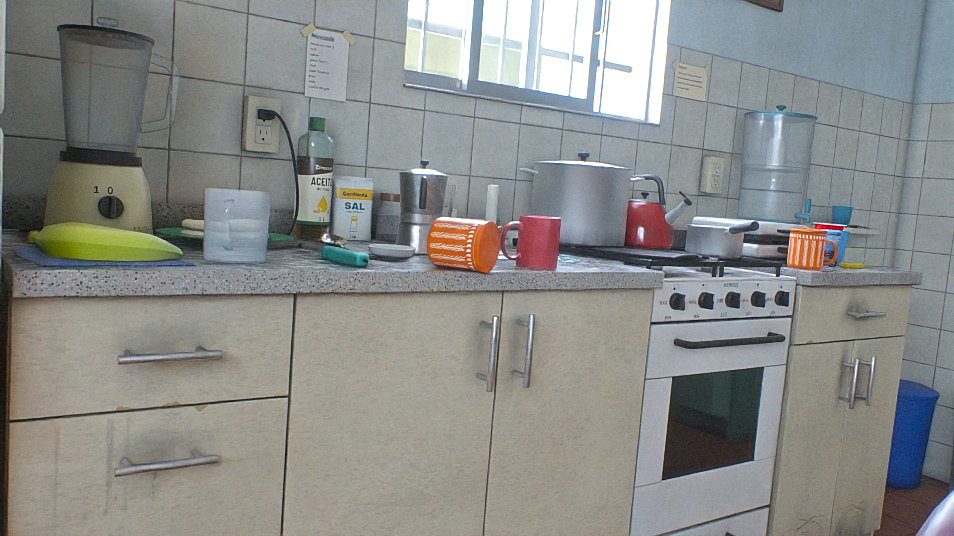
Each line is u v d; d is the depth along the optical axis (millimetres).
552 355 1572
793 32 2821
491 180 2144
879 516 2420
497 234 1421
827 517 2246
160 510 1167
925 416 3079
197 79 1676
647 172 2482
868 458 2337
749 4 2667
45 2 1502
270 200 1800
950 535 142
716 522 1967
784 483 2100
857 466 2307
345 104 1875
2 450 1085
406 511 1418
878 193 3270
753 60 2715
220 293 1153
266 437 1248
